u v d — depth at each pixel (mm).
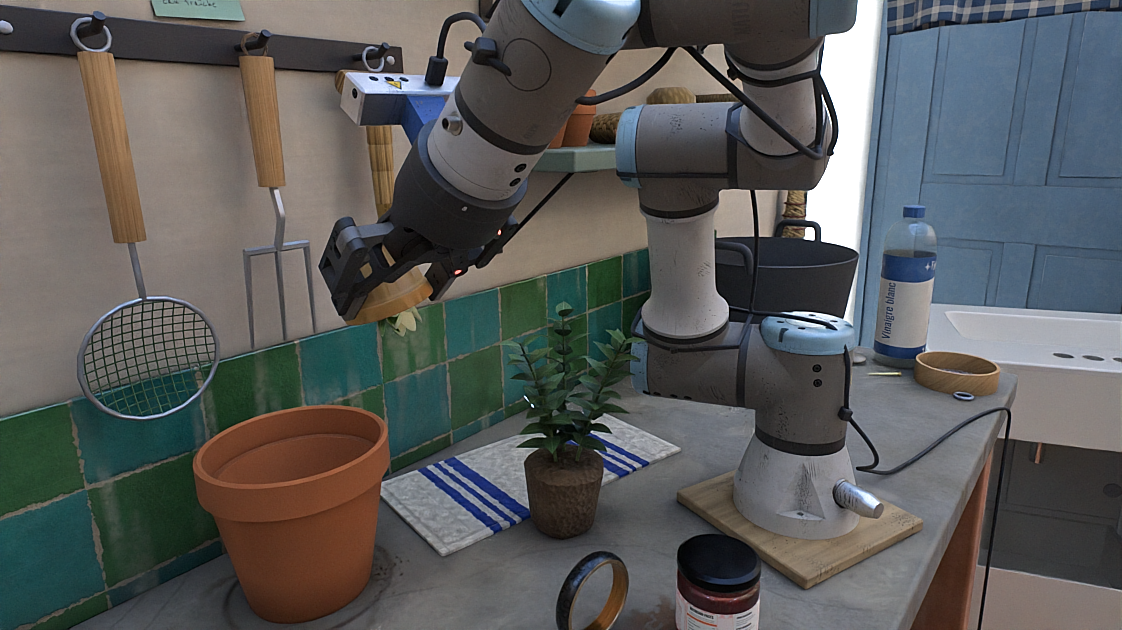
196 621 588
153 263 600
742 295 1059
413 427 846
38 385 549
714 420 964
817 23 359
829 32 367
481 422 940
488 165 378
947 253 2271
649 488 786
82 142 548
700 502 731
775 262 1302
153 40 572
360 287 461
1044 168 2058
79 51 535
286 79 669
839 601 597
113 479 592
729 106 564
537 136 367
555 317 1035
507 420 977
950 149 2206
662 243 630
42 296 542
